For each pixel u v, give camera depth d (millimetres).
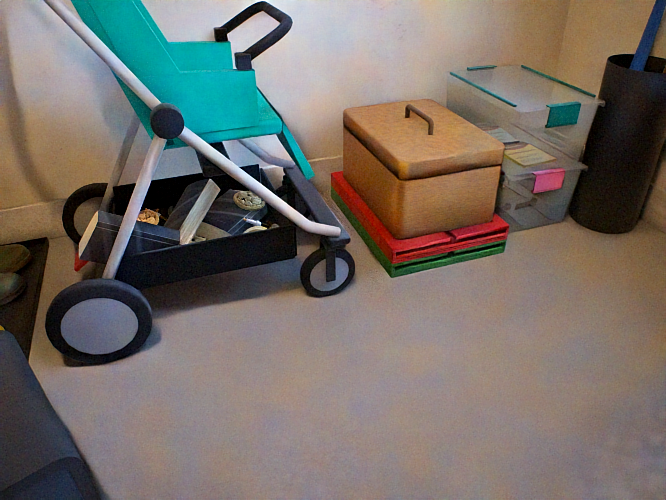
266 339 1199
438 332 1213
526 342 1182
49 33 1297
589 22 1687
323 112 1662
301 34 1512
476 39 1705
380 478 906
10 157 1417
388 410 1029
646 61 1430
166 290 1351
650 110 1346
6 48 1281
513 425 994
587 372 1103
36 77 1338
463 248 1419
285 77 1563
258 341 1194
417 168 1268
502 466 921
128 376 1106
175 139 1037
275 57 1522
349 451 952
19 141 1404
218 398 1057
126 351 1134
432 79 1729
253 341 1194
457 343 1182
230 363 1137
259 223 1310
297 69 1562
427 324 1236
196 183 1266
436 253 1395
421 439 972
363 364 1132
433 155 1281
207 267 1171
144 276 1129
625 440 960
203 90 1001
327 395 1062
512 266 1427
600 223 1550
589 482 891
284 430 992
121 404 1043
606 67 1403
